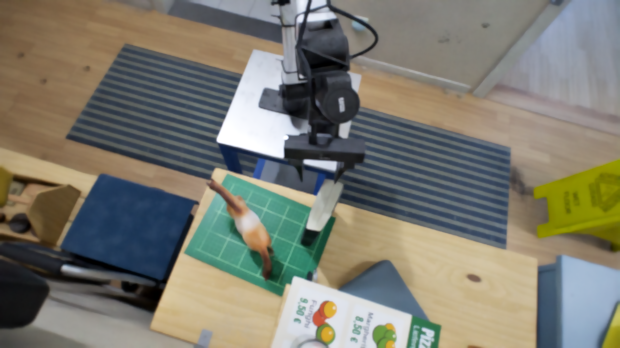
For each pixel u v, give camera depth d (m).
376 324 0.461
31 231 1.127
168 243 0.979
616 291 0.799
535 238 1.736
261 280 0.794
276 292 0.786
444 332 0.464
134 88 1.916
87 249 0.960
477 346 0.435
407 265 0.832
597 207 1.469
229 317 0.762
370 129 1.913
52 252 0.884
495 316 0.799
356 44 1.961
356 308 0.468
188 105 1.896
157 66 1.982
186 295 0.774
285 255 0.819
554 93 2.104
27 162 1.250
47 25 2.053
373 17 1.764
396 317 0.466
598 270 0.816
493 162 1.884
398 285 0.762
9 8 2.085
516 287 0.828
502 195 1.811
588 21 2.373
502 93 2.071
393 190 1.782
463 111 2.006
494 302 0.811
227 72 1.997
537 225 1.764
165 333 0.742
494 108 2.029
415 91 2.038
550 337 0.800
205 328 0.751
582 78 2.167
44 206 1.059
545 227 1.706
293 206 0.867
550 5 1.438
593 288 0.799
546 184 1.767
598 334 0.759
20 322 0.359
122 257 0.958
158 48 2.038
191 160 1.773
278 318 0.458
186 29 2.106
